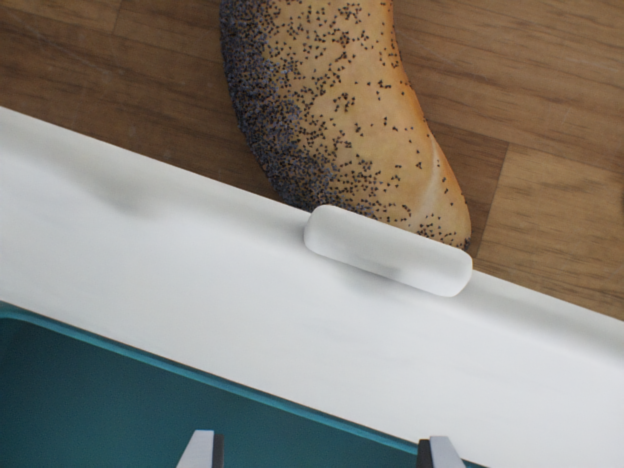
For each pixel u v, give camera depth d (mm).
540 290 478
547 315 279
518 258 478
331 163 430
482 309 279
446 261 267
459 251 269
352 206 435
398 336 308
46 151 277
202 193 278
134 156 279
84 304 377
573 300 479
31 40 472
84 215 297
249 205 279
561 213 476
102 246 315
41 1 471
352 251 268
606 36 471
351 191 433
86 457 480
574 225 476
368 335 315
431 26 471
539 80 472
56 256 338
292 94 428
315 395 393
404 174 434
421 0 470
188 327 363
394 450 479
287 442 479
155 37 472
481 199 476
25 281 374
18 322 476
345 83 428
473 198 476
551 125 474
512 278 478
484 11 470
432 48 472
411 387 348
